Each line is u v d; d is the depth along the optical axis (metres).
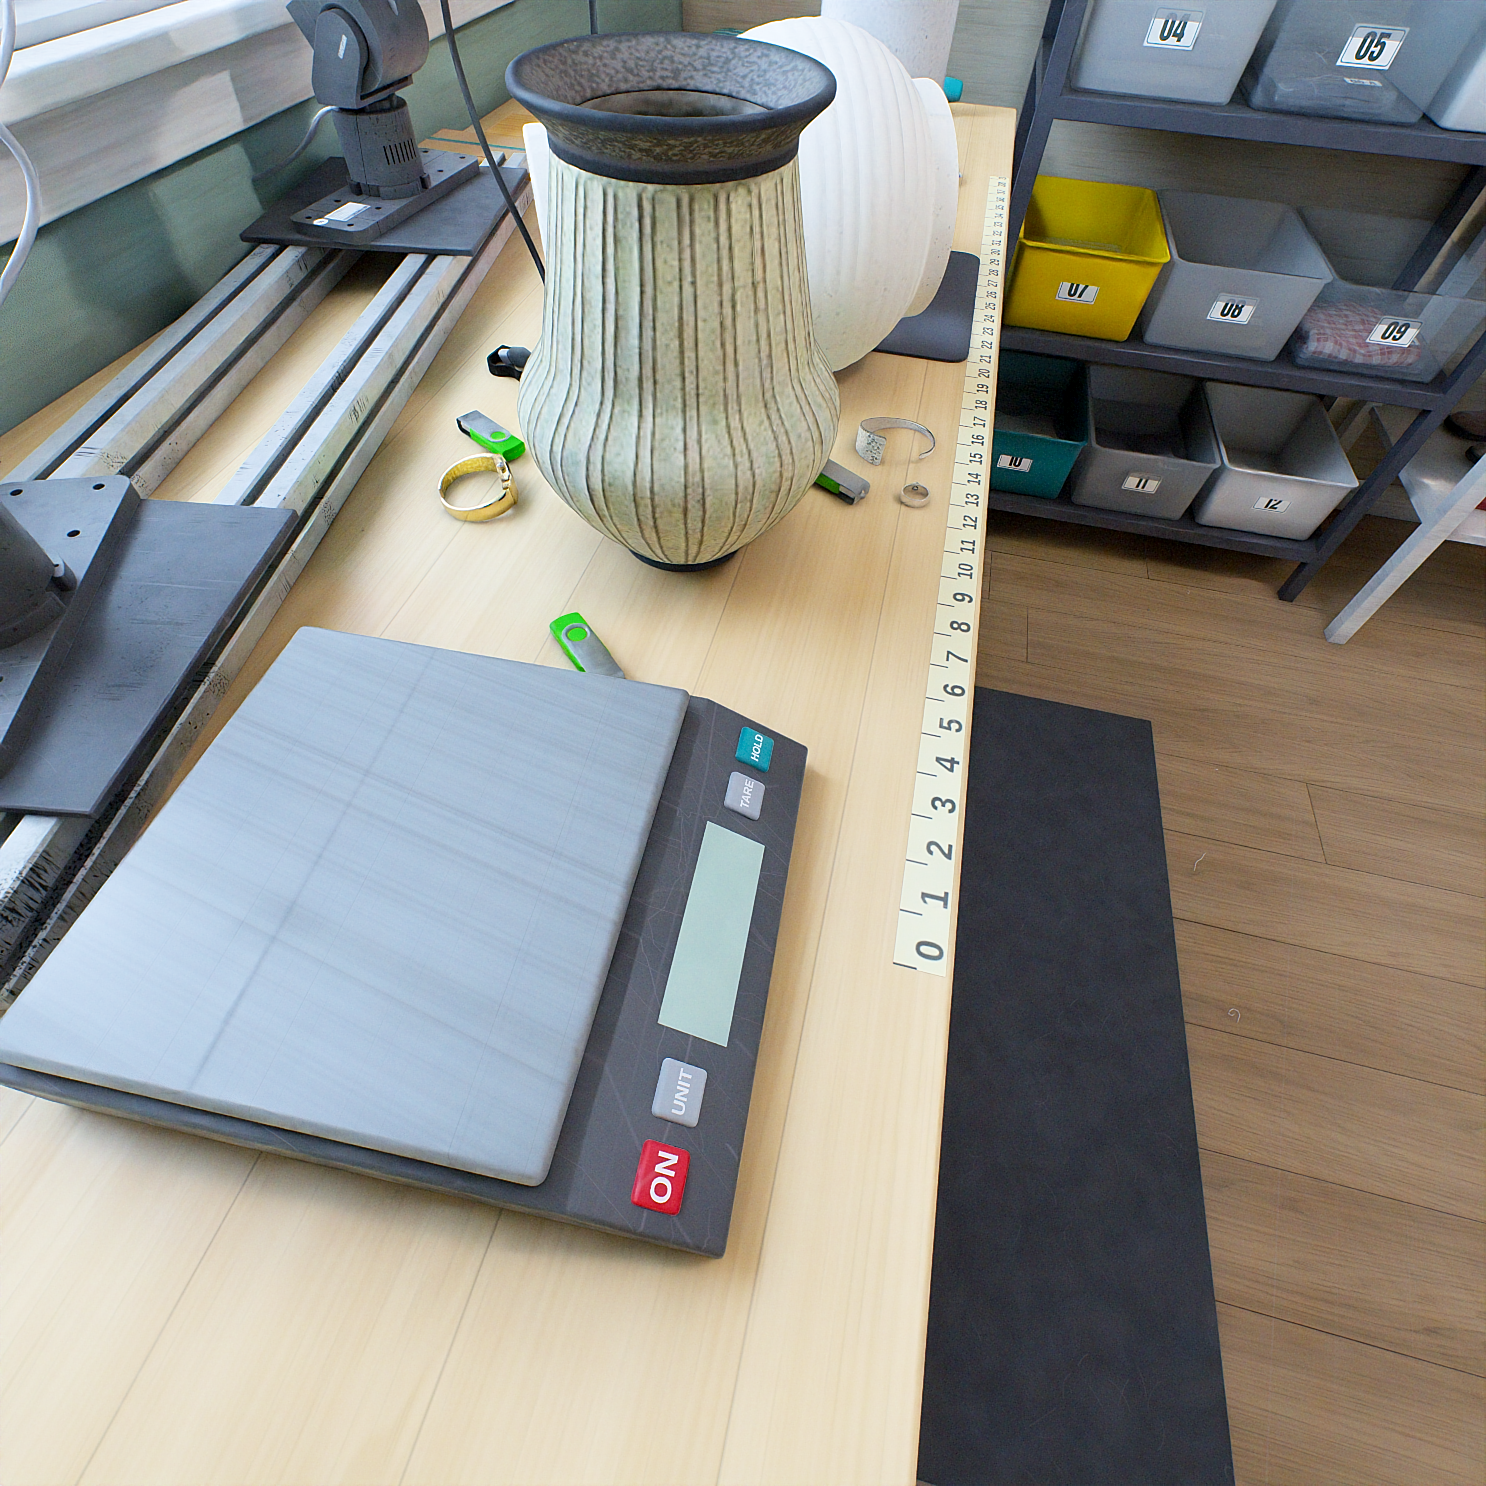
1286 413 1.832
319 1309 0.246
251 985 0.257
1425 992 1.229
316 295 0.654
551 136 0.303
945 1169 1.050
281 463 0.464
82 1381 0.233
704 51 0.343
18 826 0.302
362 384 0.508
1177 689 1.610
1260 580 1.831
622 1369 0.239
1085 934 1.265
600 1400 0.234
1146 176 1.593
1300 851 1.380
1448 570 1.876
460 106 0.942
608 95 0.340
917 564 0.477
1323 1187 1.056
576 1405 0.233
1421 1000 1.220
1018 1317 0.954
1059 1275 0.982
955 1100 1.104
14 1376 0.233
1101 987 1.212
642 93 0.344
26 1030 0.246
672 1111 0.255
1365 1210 1.041
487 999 0.256
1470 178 1.447
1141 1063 1.143
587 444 0.360
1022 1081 1.123
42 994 0.253
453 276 0.633
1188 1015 1.194
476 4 0.911
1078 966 1.231
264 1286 0.249
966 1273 0.980
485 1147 0.230
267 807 0.298
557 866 0.287
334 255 0.683
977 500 0.518
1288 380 1.432
